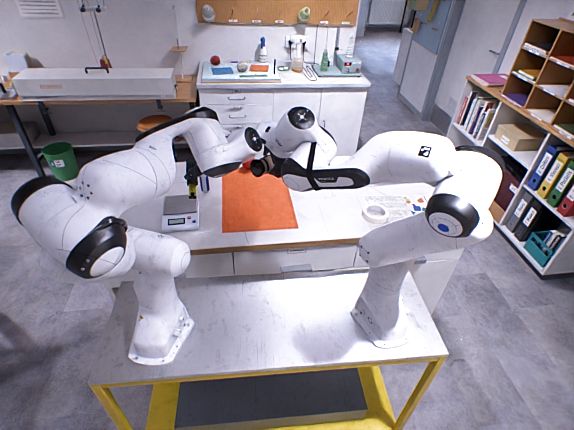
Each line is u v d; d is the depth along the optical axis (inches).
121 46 117.77
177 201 57.03
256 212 58.02
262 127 40.30
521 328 84.78
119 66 121.48
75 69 106.37
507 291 93.46
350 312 48.90
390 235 37.69
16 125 108.82
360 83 113.60
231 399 59.72
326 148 36.85
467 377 74.79
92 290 87.73
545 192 93.13
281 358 43.26
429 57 165.69
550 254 92.99
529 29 94.34
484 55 134.38
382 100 194.18
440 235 32.63
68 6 108.78
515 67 100.59
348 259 58.17
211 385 61.37
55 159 116.75
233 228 54.75
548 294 93.29
